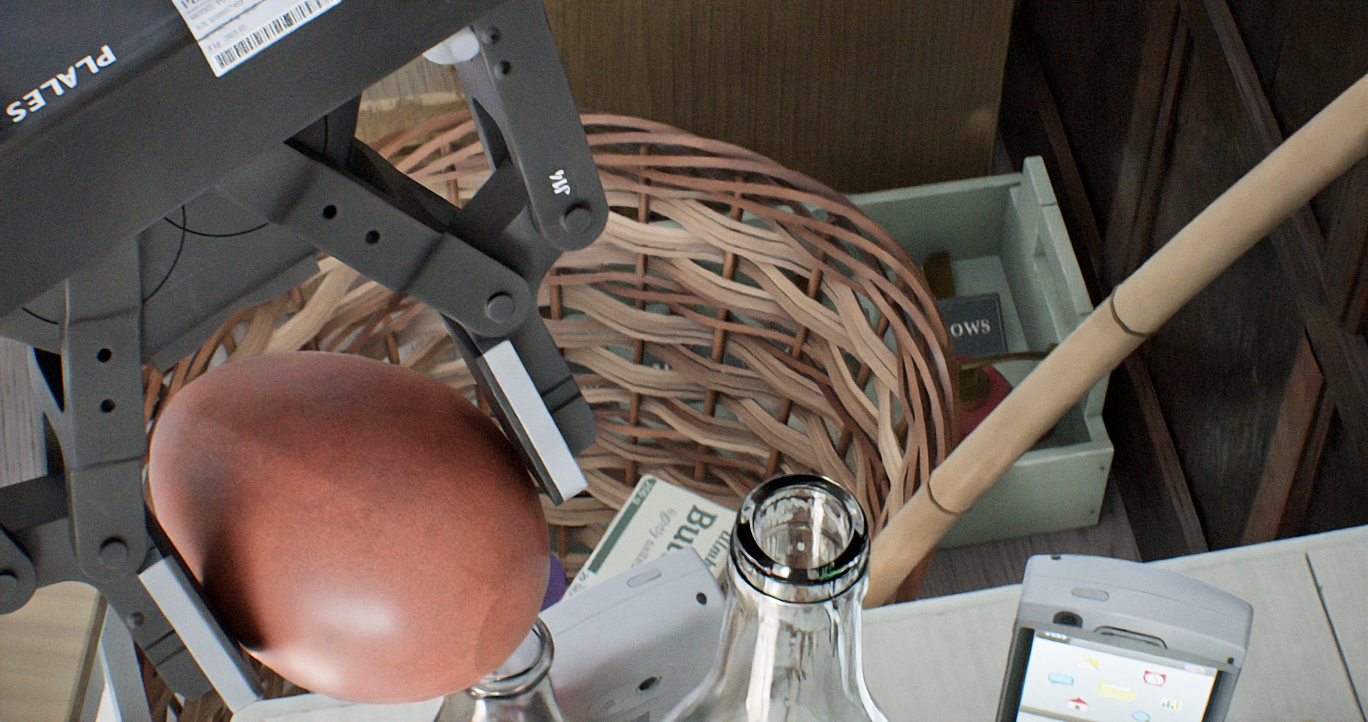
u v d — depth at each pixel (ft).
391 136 5.453
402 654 1.723
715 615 2.684
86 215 1.270
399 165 5.447
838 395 5.484
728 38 6.532
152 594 1.664
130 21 1.252
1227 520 6.092
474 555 1.722
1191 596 2.679
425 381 1.785
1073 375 4.096
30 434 6.710
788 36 6.566
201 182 1.293
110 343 1.564
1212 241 3.800
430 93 6.395
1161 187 6.240
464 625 1.726
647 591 2.661
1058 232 6.600
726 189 5.432
